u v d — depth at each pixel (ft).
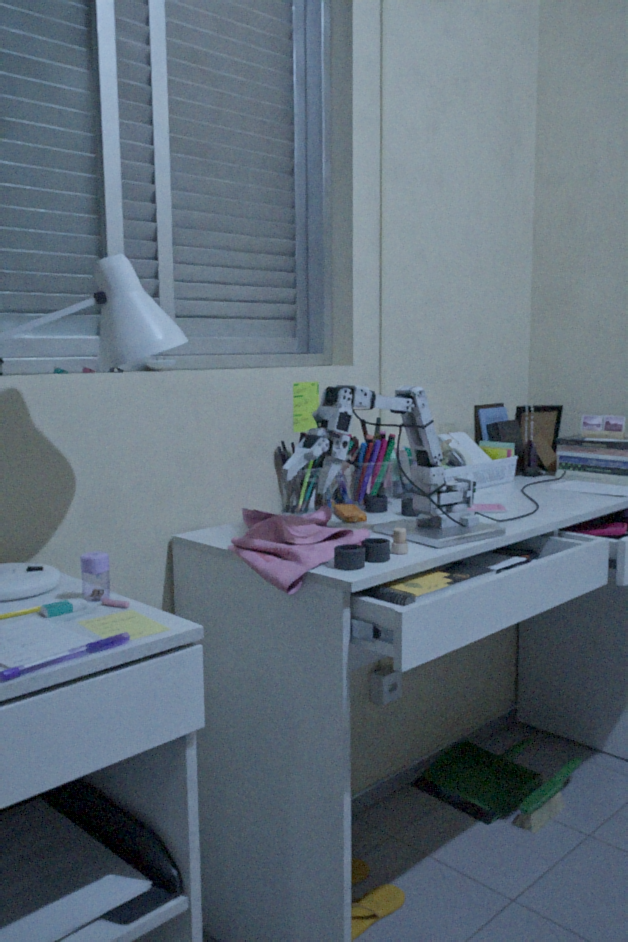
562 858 5.864
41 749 2.854
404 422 4.729
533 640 7.752
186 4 5.136
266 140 5.651
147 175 4.963
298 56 5.765
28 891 3.461
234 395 5.194
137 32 4.818
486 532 4.736
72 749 2.940
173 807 3.487
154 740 3.188
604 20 6.735
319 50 5.715
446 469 6.054
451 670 7.182
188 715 3.293
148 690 3.145
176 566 4.926
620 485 6.530
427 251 6.387
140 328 3.700
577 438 6.833
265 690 4.450
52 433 4.361
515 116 7.032
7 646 3.057
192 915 3.482
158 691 3.178
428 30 6.140
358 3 5.610
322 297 5.953
